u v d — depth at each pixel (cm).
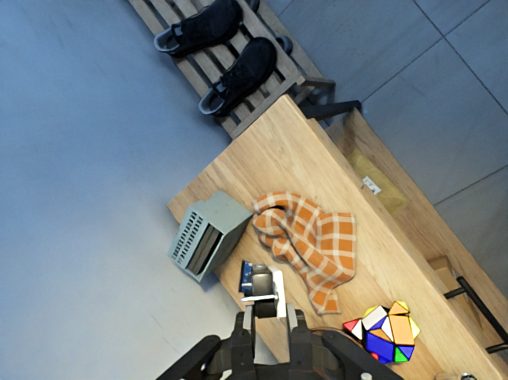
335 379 19.5
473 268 101.1
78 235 52.4
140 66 93.5
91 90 73.6
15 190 49.5
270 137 53.7
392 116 117.4
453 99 108.3
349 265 51.9
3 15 67.8
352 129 106.4
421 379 52.8
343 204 51.2
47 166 55.5
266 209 52.8
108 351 45.9
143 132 78.0
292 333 20.9
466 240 117.0
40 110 60.9
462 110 108.0
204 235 52.4
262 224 52.6
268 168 55.2
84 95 71.2
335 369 20.1
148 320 52.6
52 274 46.5
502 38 99.2
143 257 58.5
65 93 67.6
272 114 52.5
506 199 108.8
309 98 128.4
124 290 52.6
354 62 118.3
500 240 112.5
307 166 52.2
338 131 108.4
